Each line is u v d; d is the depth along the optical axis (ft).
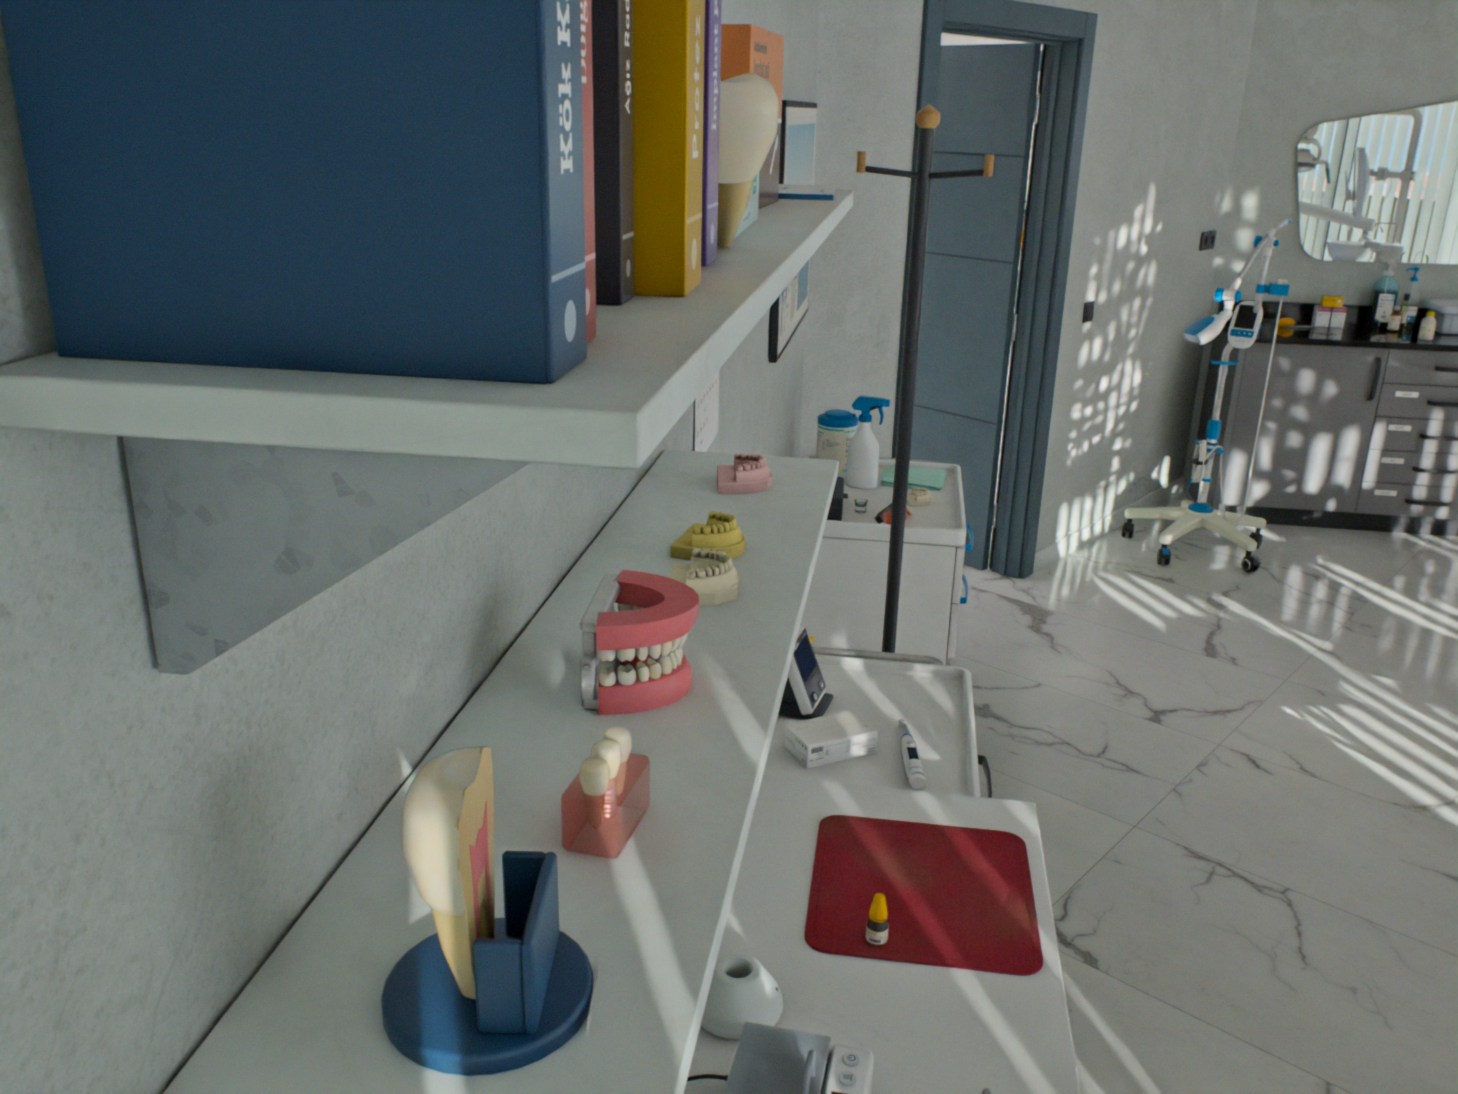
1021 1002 4.142
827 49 10.493
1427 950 8.975
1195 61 16.245
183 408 1.238
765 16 7.061
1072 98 13.959
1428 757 11.712
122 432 1.258
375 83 1.191
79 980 1.526
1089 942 8.979
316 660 2.096
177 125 1.237
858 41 10.785
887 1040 3.958
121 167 1.261
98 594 1.507
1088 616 14.839
